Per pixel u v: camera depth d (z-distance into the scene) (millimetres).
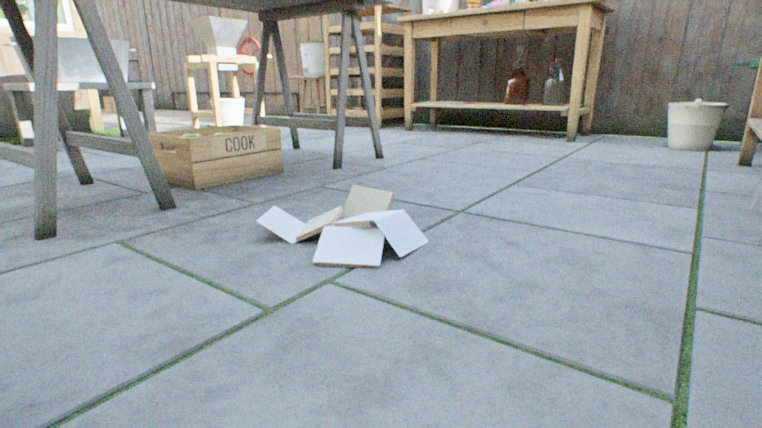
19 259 1008
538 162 2143
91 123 3548
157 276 912
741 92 2703
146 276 912
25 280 899
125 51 2940
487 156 2327
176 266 971
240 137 1764
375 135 2225
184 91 6321
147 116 3035
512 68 3502
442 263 965
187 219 1293
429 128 3747
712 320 730
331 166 2091
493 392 565
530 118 3503
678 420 521
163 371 612
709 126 2392
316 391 569
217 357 642
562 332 697
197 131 1943
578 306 776
